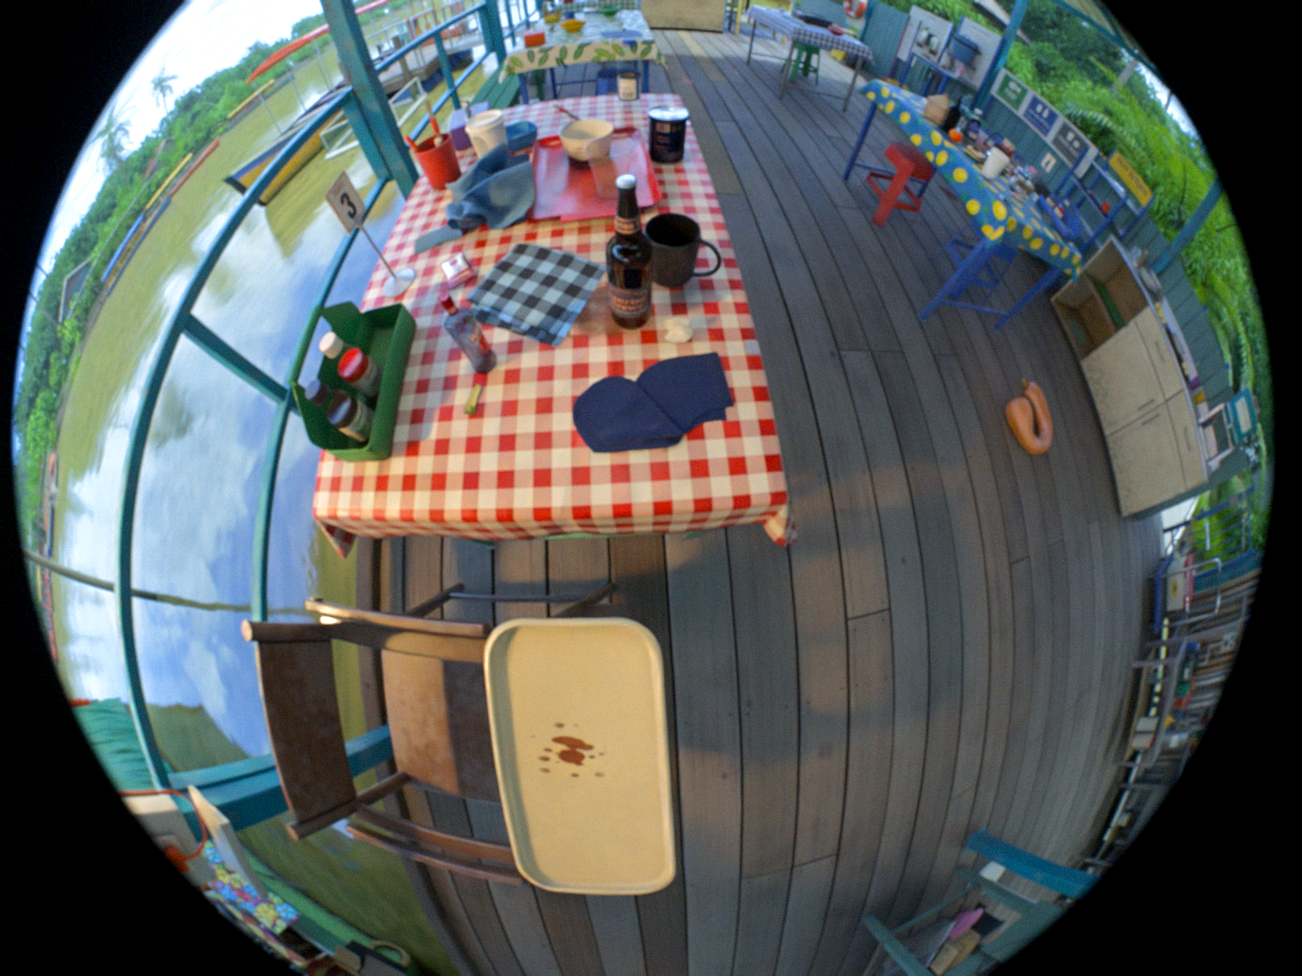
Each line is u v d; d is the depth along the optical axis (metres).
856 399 1.351
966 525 1.174
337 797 0.277
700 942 0.577
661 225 0.533
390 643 0.405
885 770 0.864
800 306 1.495
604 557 1.161
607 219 0.650
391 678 0.521
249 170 2.331
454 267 0.602
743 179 1.819
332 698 0.369
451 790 0.450
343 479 0.479
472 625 0.397
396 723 0.490
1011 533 1.151
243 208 0.474
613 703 0.385
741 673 1.034
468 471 0.486
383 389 0.474
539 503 0.473
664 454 0.496
